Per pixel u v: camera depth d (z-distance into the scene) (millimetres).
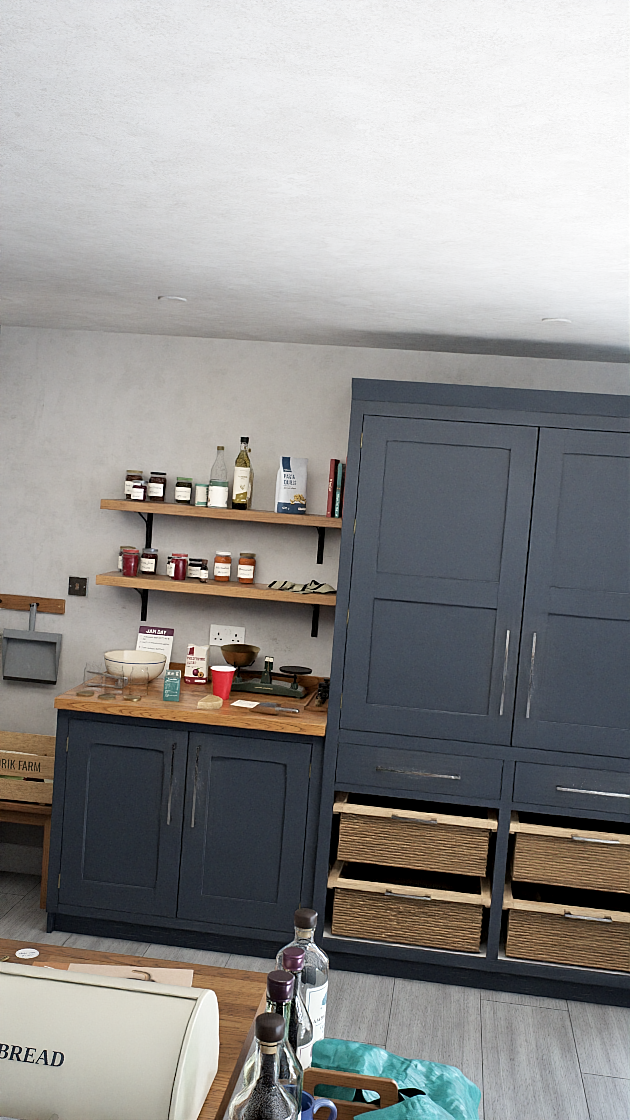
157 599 4632
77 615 4681
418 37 1315
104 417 4613
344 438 4491
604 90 1442
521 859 3925
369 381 3824
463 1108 1669
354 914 4083
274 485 4539
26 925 4246
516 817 3988
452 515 3868
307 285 3098
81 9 1308
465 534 3866
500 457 3834
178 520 4600
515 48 1326
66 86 1584
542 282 2793
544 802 3879
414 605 3904
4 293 3702
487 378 4403
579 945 3920
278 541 4551
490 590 3858
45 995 1465
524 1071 3452
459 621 3887
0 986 1477
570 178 1855
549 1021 3791
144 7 1288
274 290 3226
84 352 4607
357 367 4466
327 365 4481
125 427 4604
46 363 4631
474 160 1794
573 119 1562
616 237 2250
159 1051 1395
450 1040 3611
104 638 4672
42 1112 1374
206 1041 1514
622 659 3823
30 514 4680
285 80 1493
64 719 4107
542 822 4396
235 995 1869
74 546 4664
